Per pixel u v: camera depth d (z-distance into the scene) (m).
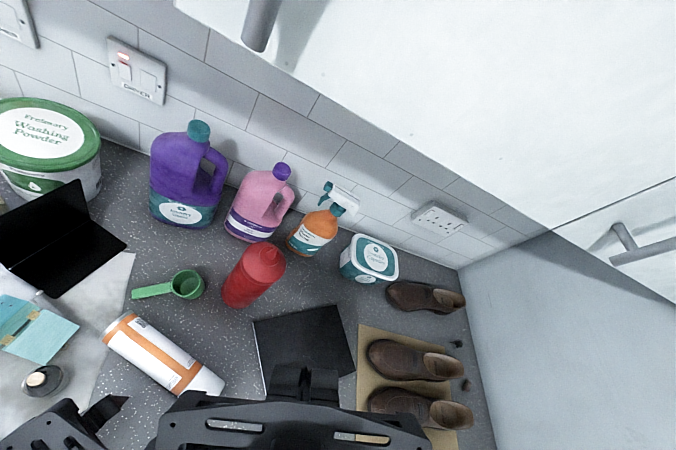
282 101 0.534
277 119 0.568
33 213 0.411
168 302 0.544
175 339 0.523
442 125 0.208
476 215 0.816
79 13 0.424
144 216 0.592
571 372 0.722
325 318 0.699
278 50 0.168
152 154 0.454
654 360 0.608
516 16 0.150
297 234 0.693
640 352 0.629
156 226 0.596
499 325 0.916
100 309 0.485
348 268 0.763
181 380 0.454
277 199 0.786
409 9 0.149
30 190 0.466
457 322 0.978
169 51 0.465
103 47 0.464
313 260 0.772
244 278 0.481
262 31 0.123
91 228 0.530
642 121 0.199
